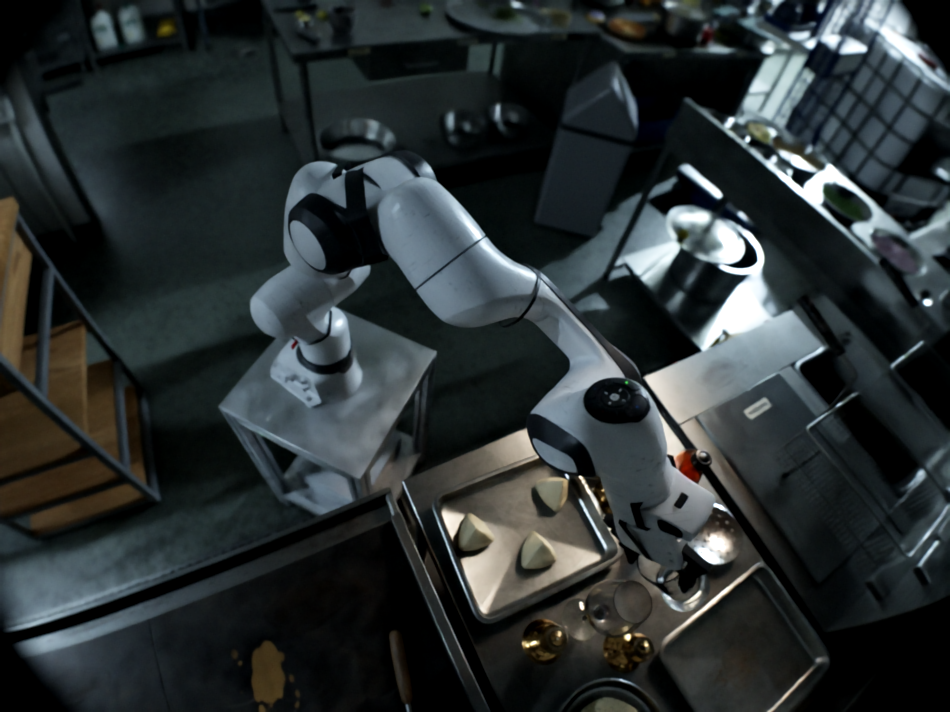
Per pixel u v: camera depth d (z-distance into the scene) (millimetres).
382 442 1100
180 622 724
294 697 689
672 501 551
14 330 1014
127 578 1456
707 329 2283
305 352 1010
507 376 2119
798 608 820
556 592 802
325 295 873
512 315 599
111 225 2359
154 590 767
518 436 1003
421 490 911
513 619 799
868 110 2895
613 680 741
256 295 828
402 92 3033
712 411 1088
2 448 1183
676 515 539
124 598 737
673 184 3099
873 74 2798
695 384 1141
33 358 1360
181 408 1836
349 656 735
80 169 2596
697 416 1078
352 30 1969
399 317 2236
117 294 2111
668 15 2446
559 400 587
